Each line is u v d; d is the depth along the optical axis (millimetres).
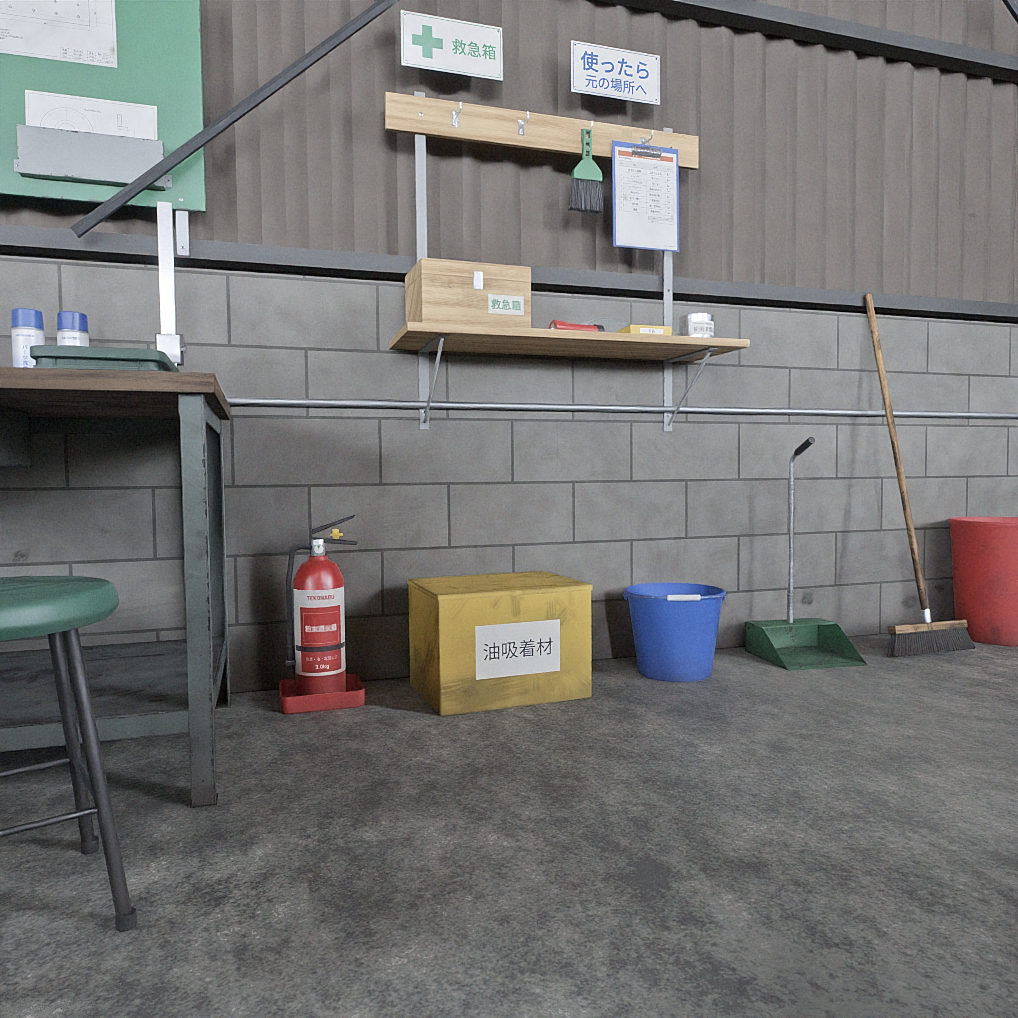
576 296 2463
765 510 2718
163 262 1896
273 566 2212
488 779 1559
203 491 1423
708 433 2634
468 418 2371
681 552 2621
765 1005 892
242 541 2183
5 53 1952
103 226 2137
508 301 2112
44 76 1981
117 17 2026
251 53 2235
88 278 2035
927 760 1638
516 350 2333
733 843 1281
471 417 2373
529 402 2429
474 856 1246
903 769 1590
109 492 2072
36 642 2034
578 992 917
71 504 2046
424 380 2317
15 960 989
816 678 2293
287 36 2245
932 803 1427
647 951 995
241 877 1188
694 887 1147
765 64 2773
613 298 2503
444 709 1969
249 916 1082
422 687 2130
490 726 1886
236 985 936
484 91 2463
